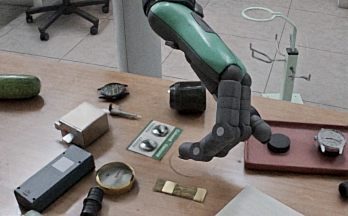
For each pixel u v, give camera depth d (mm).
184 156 479
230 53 467
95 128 572
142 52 1114
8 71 738
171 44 492
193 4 522
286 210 466
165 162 546
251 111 500
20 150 567
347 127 578
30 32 2888
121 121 615
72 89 685
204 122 610
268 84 2293
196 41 471
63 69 737
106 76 714
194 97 602
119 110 624
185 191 502
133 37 1087
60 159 517
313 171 516
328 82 2303
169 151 562
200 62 465
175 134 588
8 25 3006
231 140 450
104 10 3076
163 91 675
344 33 2797
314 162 532
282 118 613
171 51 2605
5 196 499
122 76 713
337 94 2208
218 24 2901
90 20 2786
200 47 466
